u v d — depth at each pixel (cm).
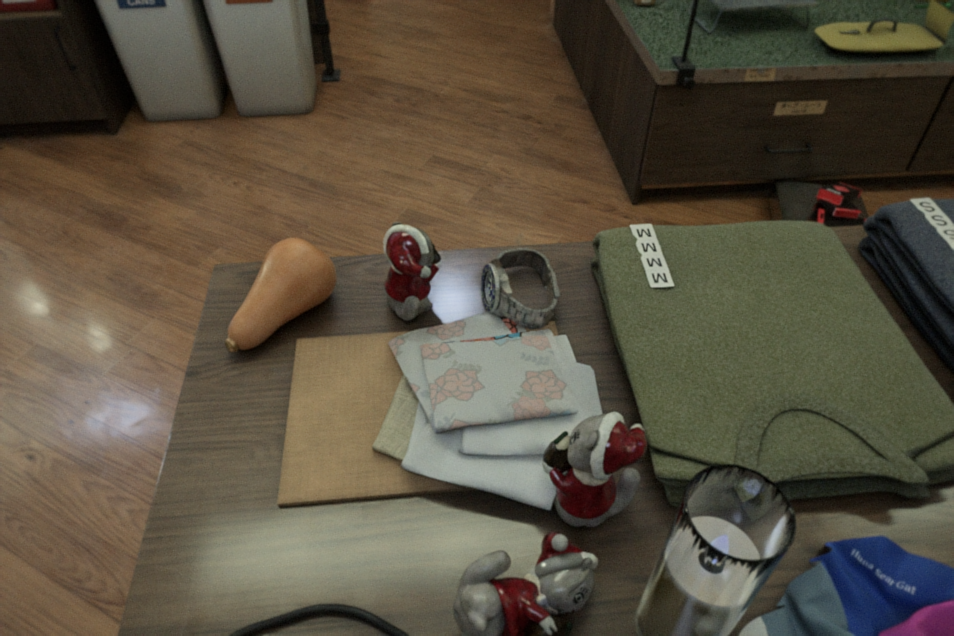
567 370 59.3
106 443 149.6
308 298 62.3
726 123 194.7
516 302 62.1
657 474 49.3
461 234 202.9
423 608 45.6
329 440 54.6
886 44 185.1
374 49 293.9
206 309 65.7
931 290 62.8
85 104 231.5
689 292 63.0
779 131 198.3
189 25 225.7
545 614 41.4
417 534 49.3
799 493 51.0
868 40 186.8
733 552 37.9
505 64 284.2
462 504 51.1
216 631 44.3
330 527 49.7
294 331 63.7
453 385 56.1
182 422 56.2
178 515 50.2
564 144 239.4
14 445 148.9
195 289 185.2
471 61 286.0
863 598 44.9
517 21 316.5
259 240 200.4
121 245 198.4
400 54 290.4
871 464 50.3
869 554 46.0
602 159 232.7
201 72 237.8
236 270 69.7
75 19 217.3
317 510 50.6
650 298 61.9
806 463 50.5
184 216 208.5
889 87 191.7
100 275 189.0
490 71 279.5
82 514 137.3
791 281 64.0
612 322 62.8
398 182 222.0
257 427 55.9
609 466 44.4
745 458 50.4
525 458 52.6
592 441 43.8
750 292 63.2
